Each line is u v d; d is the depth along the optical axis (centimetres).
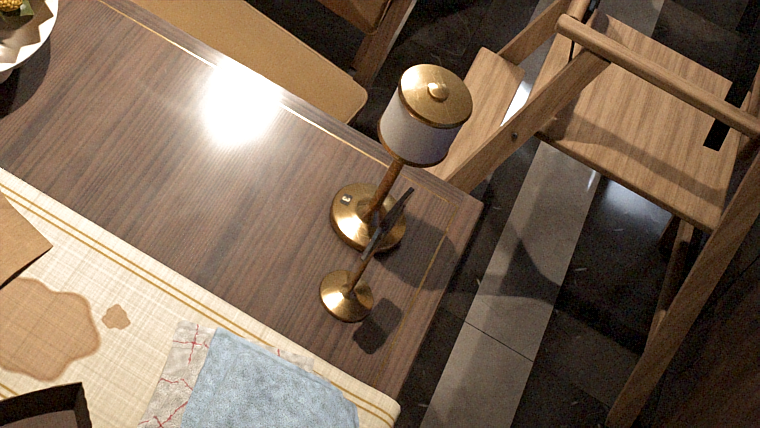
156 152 146.8
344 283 140.0
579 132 203.4
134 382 126.4
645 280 251.4
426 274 145.1
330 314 137.9
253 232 142.7
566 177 264.8
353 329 137.5
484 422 219.8
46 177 140.4
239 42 199.9
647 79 185.1
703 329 217.1
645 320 244.5
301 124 155.6
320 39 273.4
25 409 119.4
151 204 141.7
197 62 158.1
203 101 154.0
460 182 210.5
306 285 139.8
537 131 201.6
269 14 274.4
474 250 245.1
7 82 148.0
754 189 186.5
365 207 146.0
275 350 132.5
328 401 125.1
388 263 144.8
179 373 126.6
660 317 220.6
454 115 129.9
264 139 152.4
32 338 126.7
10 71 141.2
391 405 131.9
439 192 154.1
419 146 131.7
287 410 121.3
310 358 133.0
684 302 203.0
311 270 141.3
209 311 134.1
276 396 121.7
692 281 200.2
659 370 212.8
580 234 255.1
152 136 148.2
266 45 201.2
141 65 155.3
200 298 134.9
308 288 139.6
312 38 272.9
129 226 138.9
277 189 147.8
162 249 138.0
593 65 188.1
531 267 246.0
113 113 149.0
